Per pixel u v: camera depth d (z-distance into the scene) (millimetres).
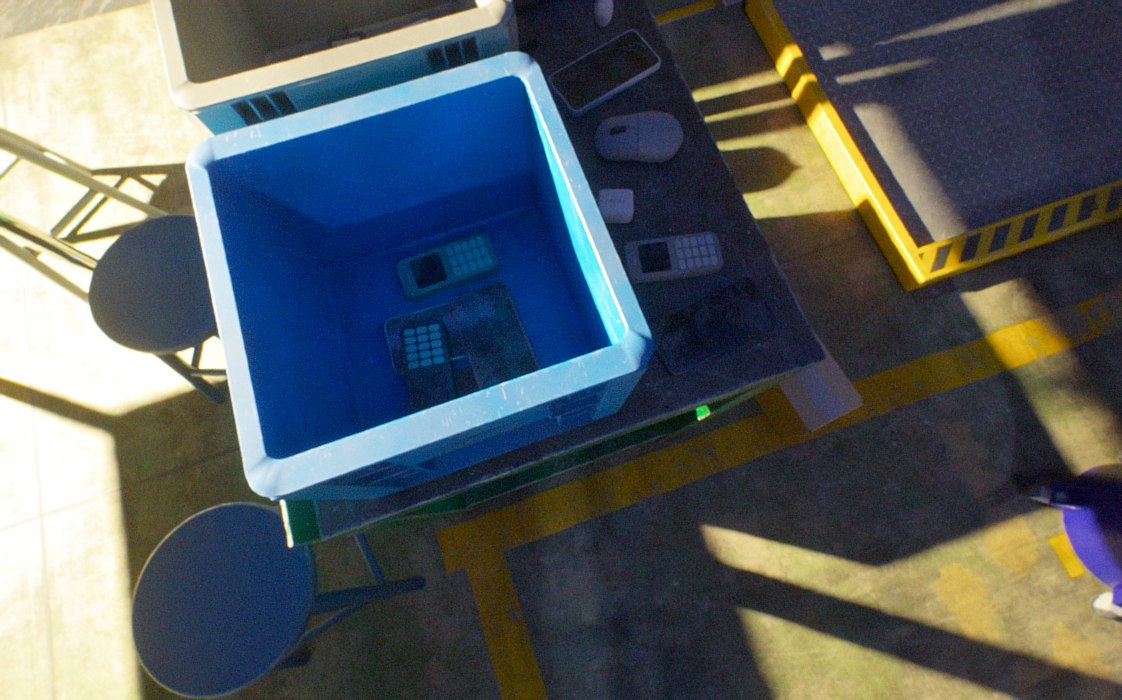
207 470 1365
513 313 580
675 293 620
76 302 1497
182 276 1024
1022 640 1232
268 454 359
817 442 1357
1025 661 1221
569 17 733
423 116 449
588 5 738
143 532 1327
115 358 1450
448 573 1286
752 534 1299
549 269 614
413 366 559
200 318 998
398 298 606
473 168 535
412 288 594
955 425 1364
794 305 613
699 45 1704
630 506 1321
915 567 1275
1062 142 1529
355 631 1257
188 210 1571
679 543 1296
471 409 364
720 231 641
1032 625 1240
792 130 1612
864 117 1566
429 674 1230
